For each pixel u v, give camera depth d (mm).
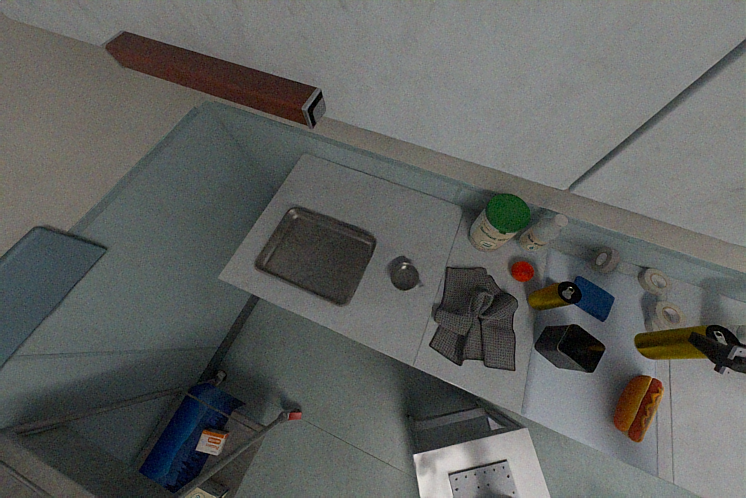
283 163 998
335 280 681
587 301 644
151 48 201
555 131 143
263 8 146
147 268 834
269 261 702
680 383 586
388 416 1308
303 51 161
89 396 806
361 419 1302
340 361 1410
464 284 656
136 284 819
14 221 532
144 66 204
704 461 529
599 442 540
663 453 535
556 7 99
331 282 679
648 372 594
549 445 1261
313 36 150
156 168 752
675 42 95
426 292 670
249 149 1006
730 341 400
